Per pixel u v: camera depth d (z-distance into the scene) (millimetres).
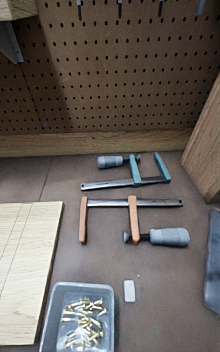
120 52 315
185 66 336
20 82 351
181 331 236
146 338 233
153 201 371
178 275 284
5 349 230
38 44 303
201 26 290
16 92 366
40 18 277
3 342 221
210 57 325
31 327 231
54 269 297
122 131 455
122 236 334
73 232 343
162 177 422
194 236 329
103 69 336
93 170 466
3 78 345
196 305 255
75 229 347
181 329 238
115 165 462
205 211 366
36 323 233
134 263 299
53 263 303
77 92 370
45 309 258
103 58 322
